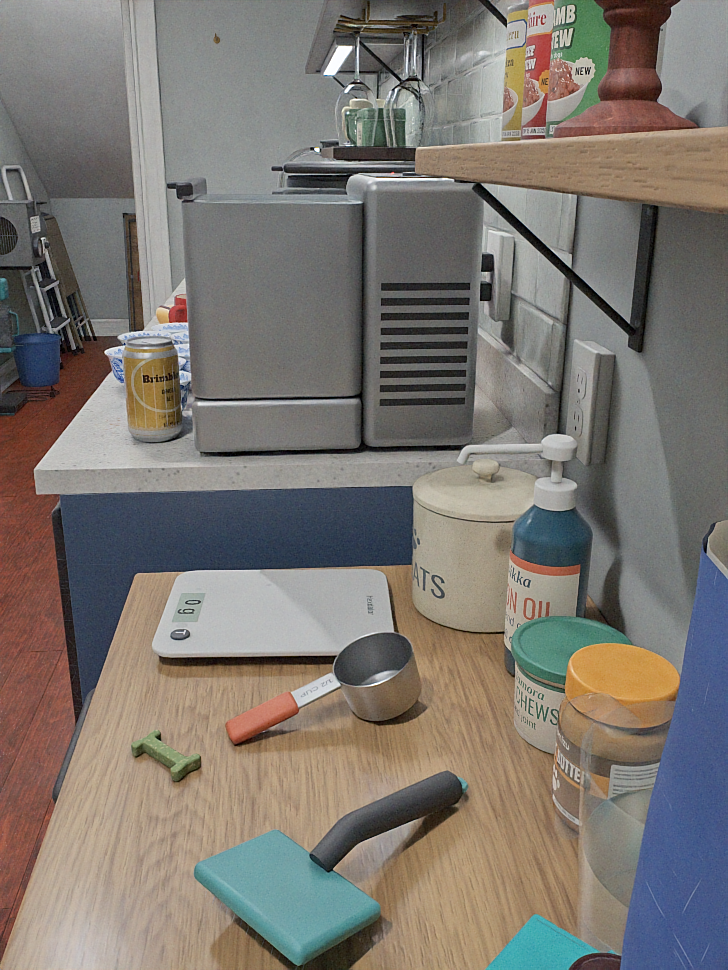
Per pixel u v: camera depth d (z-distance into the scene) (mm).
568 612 761
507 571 849
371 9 1606
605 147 350
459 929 537
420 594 898
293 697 721
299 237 976
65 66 4949
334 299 1002
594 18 579
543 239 1066
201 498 1038
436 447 1095
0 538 3081
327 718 738
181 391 1172
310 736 715
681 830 165
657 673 595
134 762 682
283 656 818
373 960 516
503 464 1057
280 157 3366
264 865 542
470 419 1068
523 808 637
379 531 1072
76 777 665
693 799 160
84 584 1061
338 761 685
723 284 652
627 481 844
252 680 790
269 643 815
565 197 981
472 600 859
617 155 338
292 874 537
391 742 708
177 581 933
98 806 636
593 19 580
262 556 1069
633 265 818
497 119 1280
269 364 1019
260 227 969
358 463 1041
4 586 2739
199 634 830
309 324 1008
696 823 159
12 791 1858
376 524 1068
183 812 631
